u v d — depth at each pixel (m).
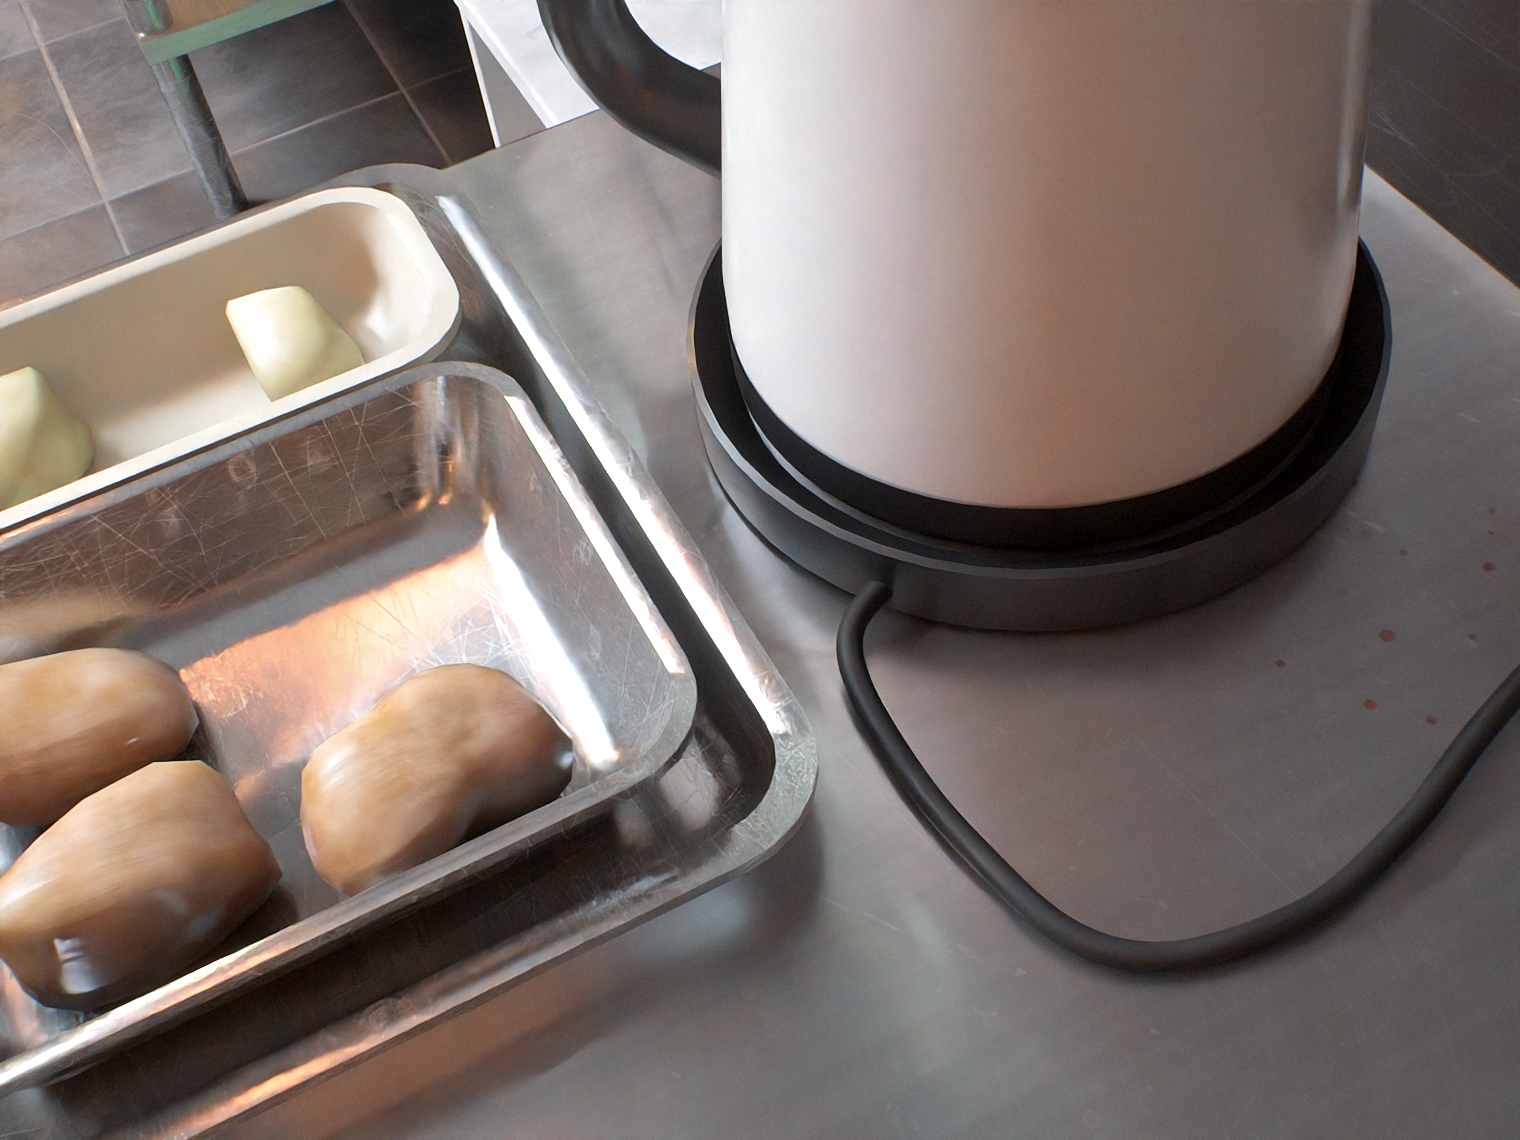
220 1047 0.372
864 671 0.407
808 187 0.368
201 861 0.372
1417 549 0.425
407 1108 0.361
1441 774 0.375
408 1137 0.357
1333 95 0.352
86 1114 0.365
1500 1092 0.340
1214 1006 0.357
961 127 0.336
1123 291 0.359
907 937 0.374
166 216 1.865
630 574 0.394
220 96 1.994
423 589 0.442
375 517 0.452
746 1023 0.365
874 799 0.396
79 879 0.364
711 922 0.380
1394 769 0.387
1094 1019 0.358
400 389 0.440
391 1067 0.367
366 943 0.384
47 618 0.429
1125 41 0.320
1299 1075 0.346
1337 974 0.359
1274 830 0.381
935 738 0.404
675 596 0.415
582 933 0.357
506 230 0.535
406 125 1.924
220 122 1.963
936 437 0.393
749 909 0.381
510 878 0.391
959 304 0.365
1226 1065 0.349
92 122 1.987
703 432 0.458
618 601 0.393
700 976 0.373
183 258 0.490
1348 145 0.369
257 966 0.341
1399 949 0.361
